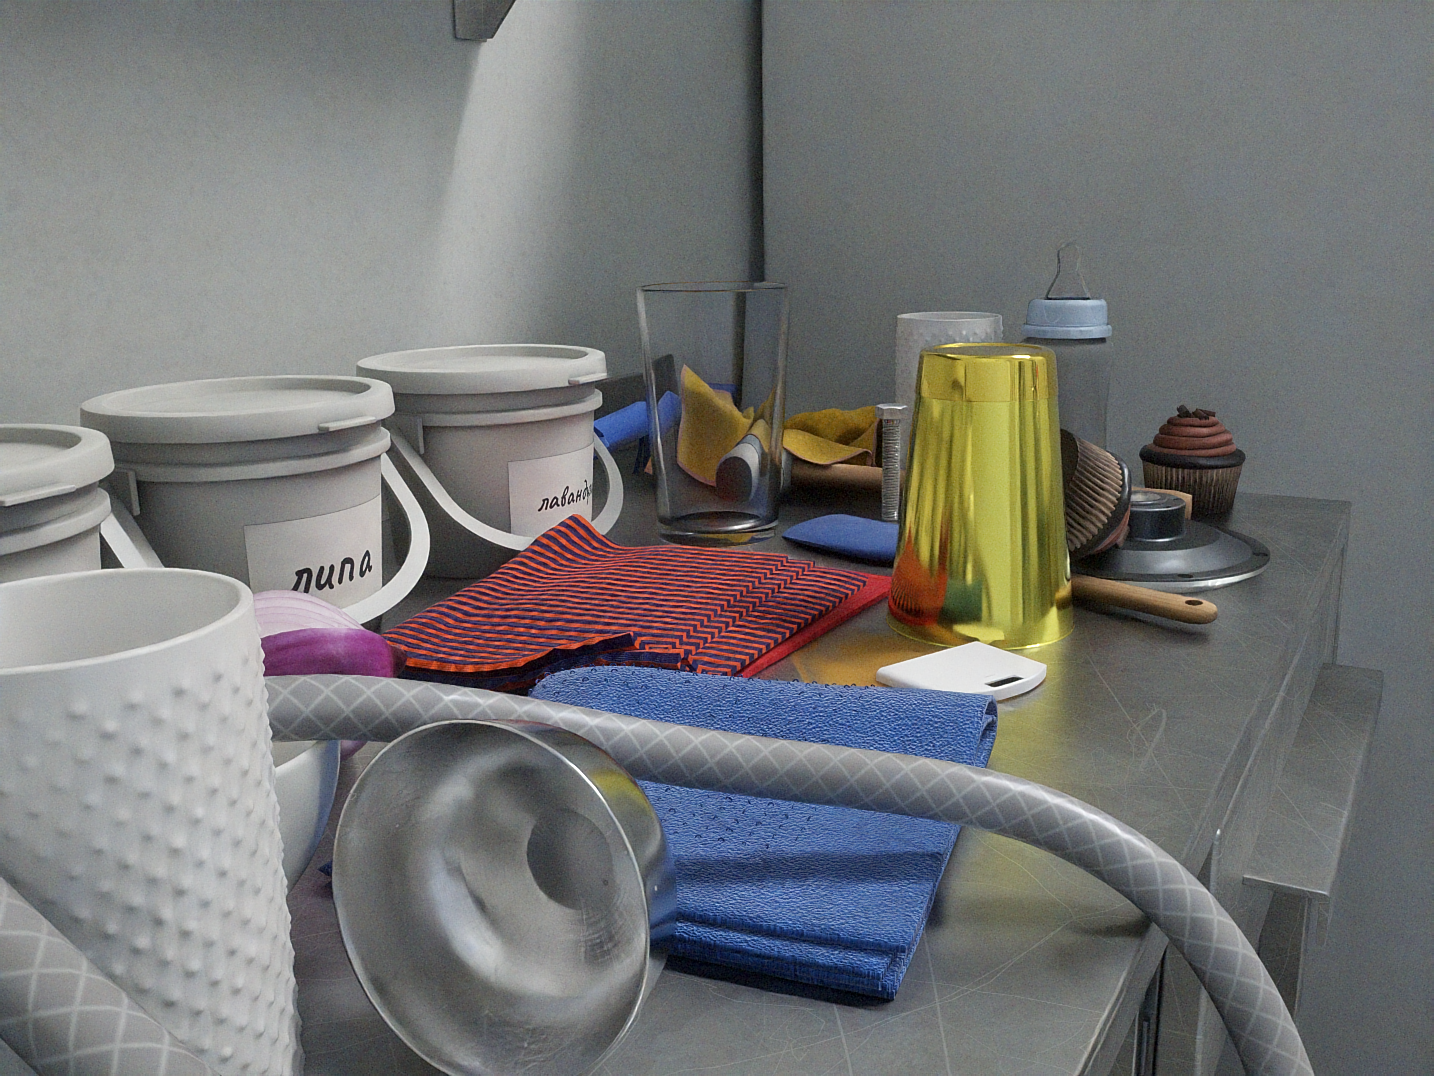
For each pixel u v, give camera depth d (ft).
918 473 2.010
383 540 2.708
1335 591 2.741
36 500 1.480
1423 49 3.243
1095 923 1.227
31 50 2.148
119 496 1.898
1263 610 2.144
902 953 1.152
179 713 0.813
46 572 1.553
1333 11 3.320
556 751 0.946
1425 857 3.652
